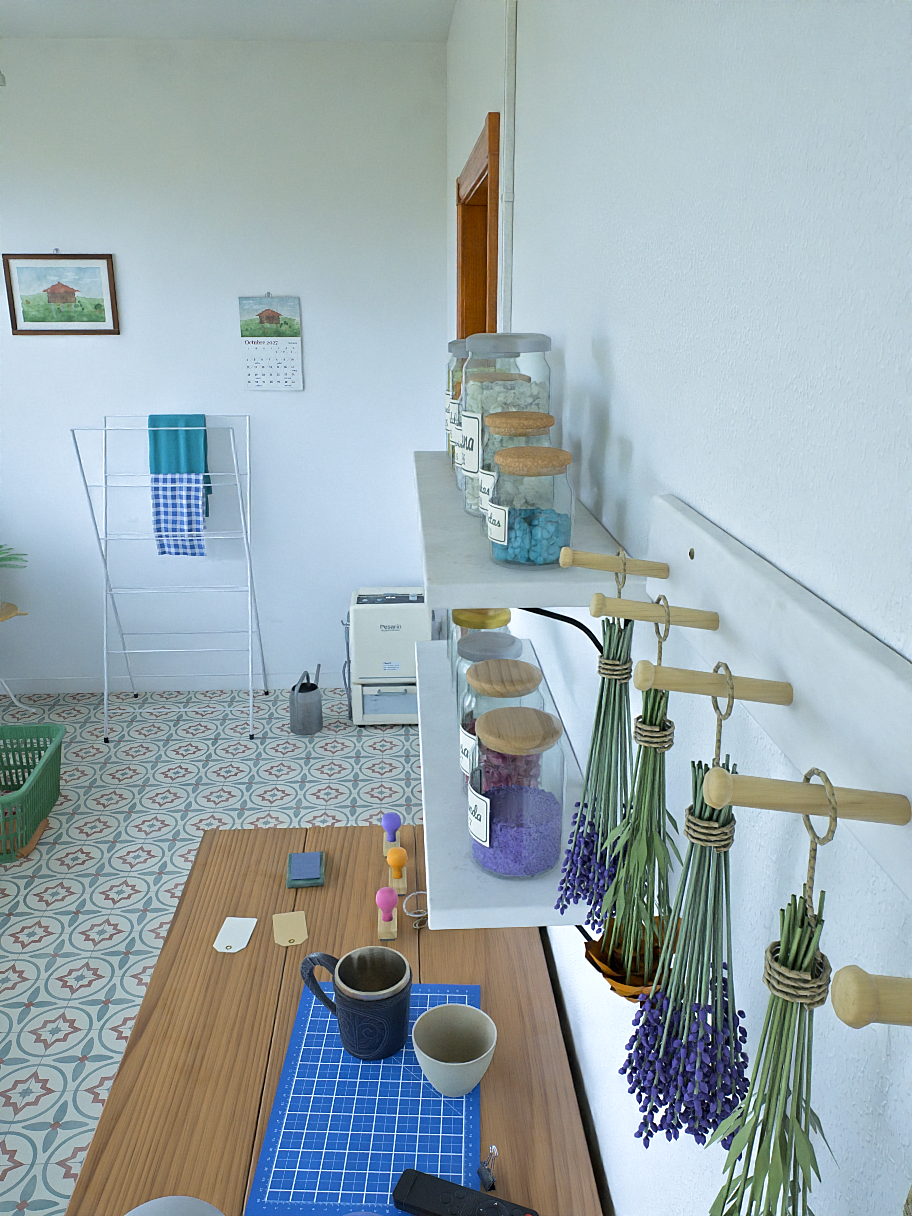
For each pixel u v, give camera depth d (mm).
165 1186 1022
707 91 648
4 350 4073
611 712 721
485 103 2237
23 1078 2288
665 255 755
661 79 759
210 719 4251
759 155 557
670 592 691
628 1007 924
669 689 473
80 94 3800
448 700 1349
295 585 4446
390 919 1426
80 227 3945
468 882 927
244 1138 1080
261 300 4055
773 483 544
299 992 1309
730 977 515
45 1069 2315
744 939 602
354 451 4275
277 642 4524
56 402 4148
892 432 411
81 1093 2245
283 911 1482
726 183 613
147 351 4103
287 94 3837
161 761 3863
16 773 3592
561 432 1255
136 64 3779
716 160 632
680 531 664
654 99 780
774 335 539
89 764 3839
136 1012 2500
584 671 1122
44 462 4221
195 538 3980
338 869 1592
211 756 3905
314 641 4532
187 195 3929
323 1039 1222
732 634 562
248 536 4079
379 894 1412
